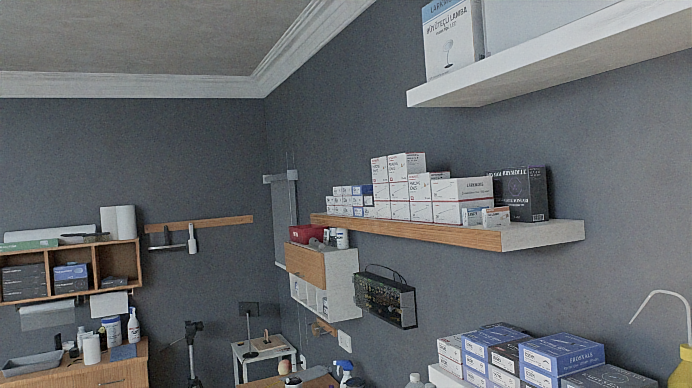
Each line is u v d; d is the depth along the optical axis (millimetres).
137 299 3356
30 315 3108
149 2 2089
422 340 1751
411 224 1295
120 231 3154
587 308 1069
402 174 1361
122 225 3150
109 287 3126
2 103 3064
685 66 839
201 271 3526
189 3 2132
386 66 1850
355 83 2127
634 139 937
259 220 3698
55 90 3153
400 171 1370
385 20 1830
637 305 957
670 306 895
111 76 3212
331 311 2178
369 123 2026
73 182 3213
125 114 3341
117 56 2835
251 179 3678
